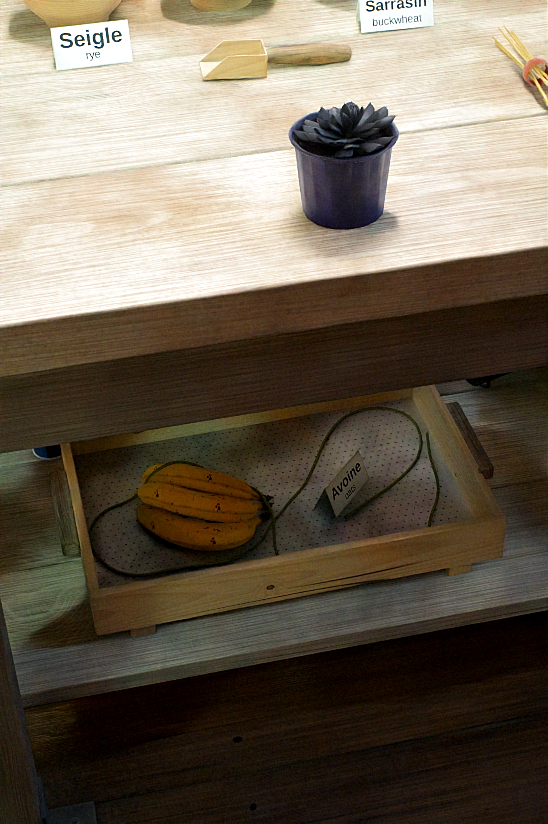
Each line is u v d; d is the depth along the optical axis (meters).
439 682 1.889
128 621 1.681
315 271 1.275
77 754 1.817
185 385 1.329
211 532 1.763
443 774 1.778
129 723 1.853
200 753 1.812
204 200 1.376
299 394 1.365
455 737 1.823
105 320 1.244
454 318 1.349
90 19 1.664
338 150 1.285
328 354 1.343
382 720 1.844
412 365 1.373
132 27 1.688
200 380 1.329
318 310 1.287
